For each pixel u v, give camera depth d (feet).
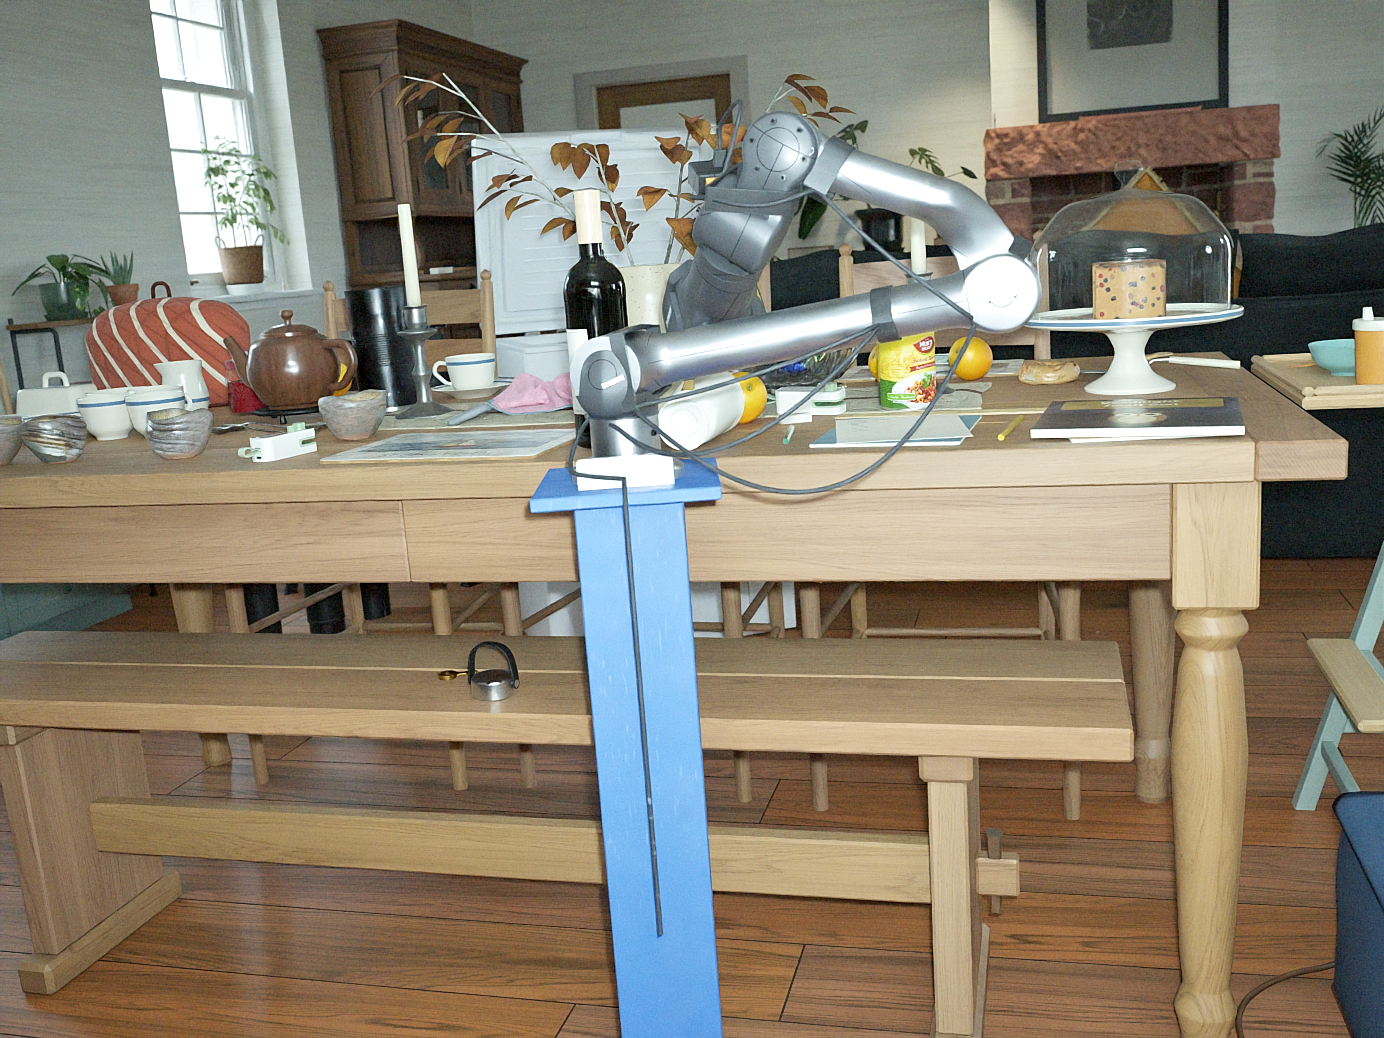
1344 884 5.201
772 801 7.734
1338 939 5.353
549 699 5.271
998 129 22.029
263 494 5.193
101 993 6.121
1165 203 12.126
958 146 23.736
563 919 6.520
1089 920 6.151
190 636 6.608
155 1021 5.855
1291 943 5.827
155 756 9.202
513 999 5.838
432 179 21.370
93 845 6.414
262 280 18.282
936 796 4.873
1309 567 11.920
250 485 5.199
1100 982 5.640
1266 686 9.013
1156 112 21.463
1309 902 6.161
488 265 11.334
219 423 7.058
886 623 11.140
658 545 3.927
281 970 6.220
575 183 11.200
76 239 14.925
